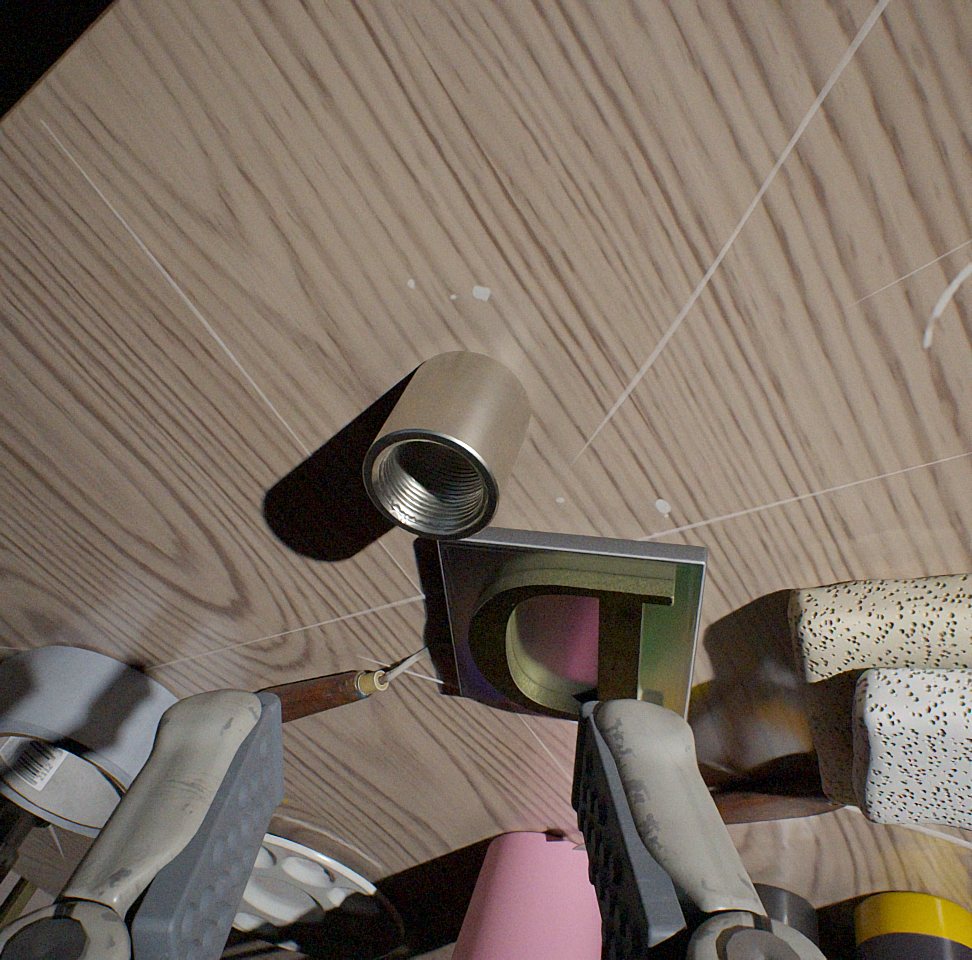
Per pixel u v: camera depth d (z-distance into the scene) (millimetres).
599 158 205
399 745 401
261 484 308
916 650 253
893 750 253
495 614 297
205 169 232
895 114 184
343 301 249
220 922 81
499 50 195
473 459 219
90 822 441
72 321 280
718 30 182
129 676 409
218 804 82
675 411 246
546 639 312
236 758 89
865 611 256
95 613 392
